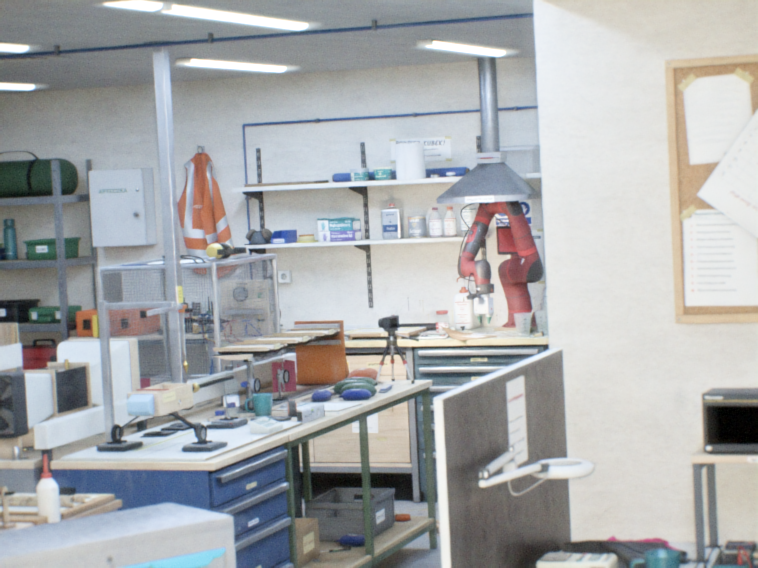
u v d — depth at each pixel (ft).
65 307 36.694
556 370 16.384
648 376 16.483
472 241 33.219
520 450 15.278
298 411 24.878
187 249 36.941
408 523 28.871
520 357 32.408
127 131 37.520
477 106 34.949
